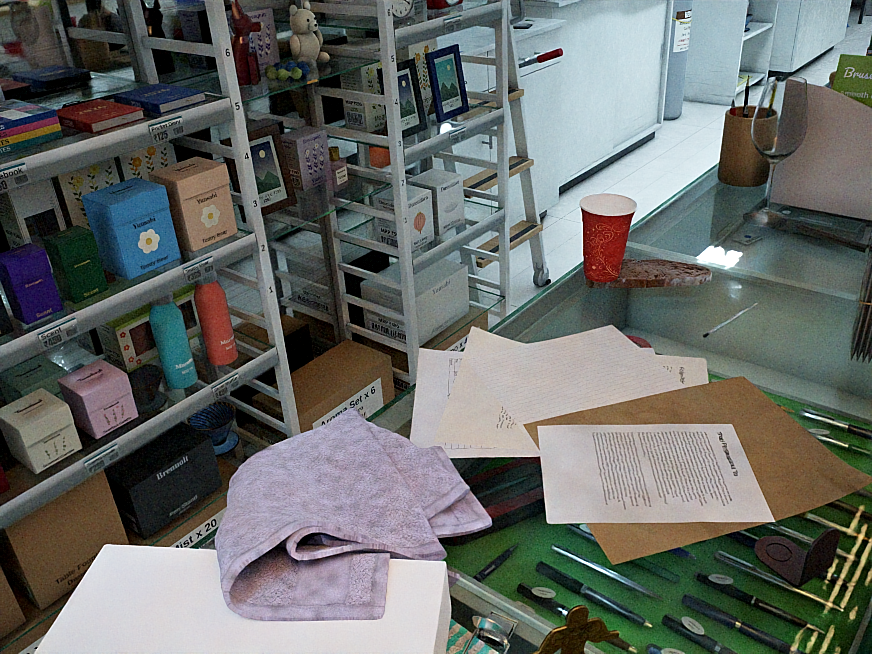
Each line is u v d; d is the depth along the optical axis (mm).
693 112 4944
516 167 2762
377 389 2227
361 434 835
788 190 1368
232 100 1534
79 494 1542
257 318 1827
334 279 2323
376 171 2040
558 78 3305
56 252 1385
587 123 3825
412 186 2184
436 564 647
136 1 1611
